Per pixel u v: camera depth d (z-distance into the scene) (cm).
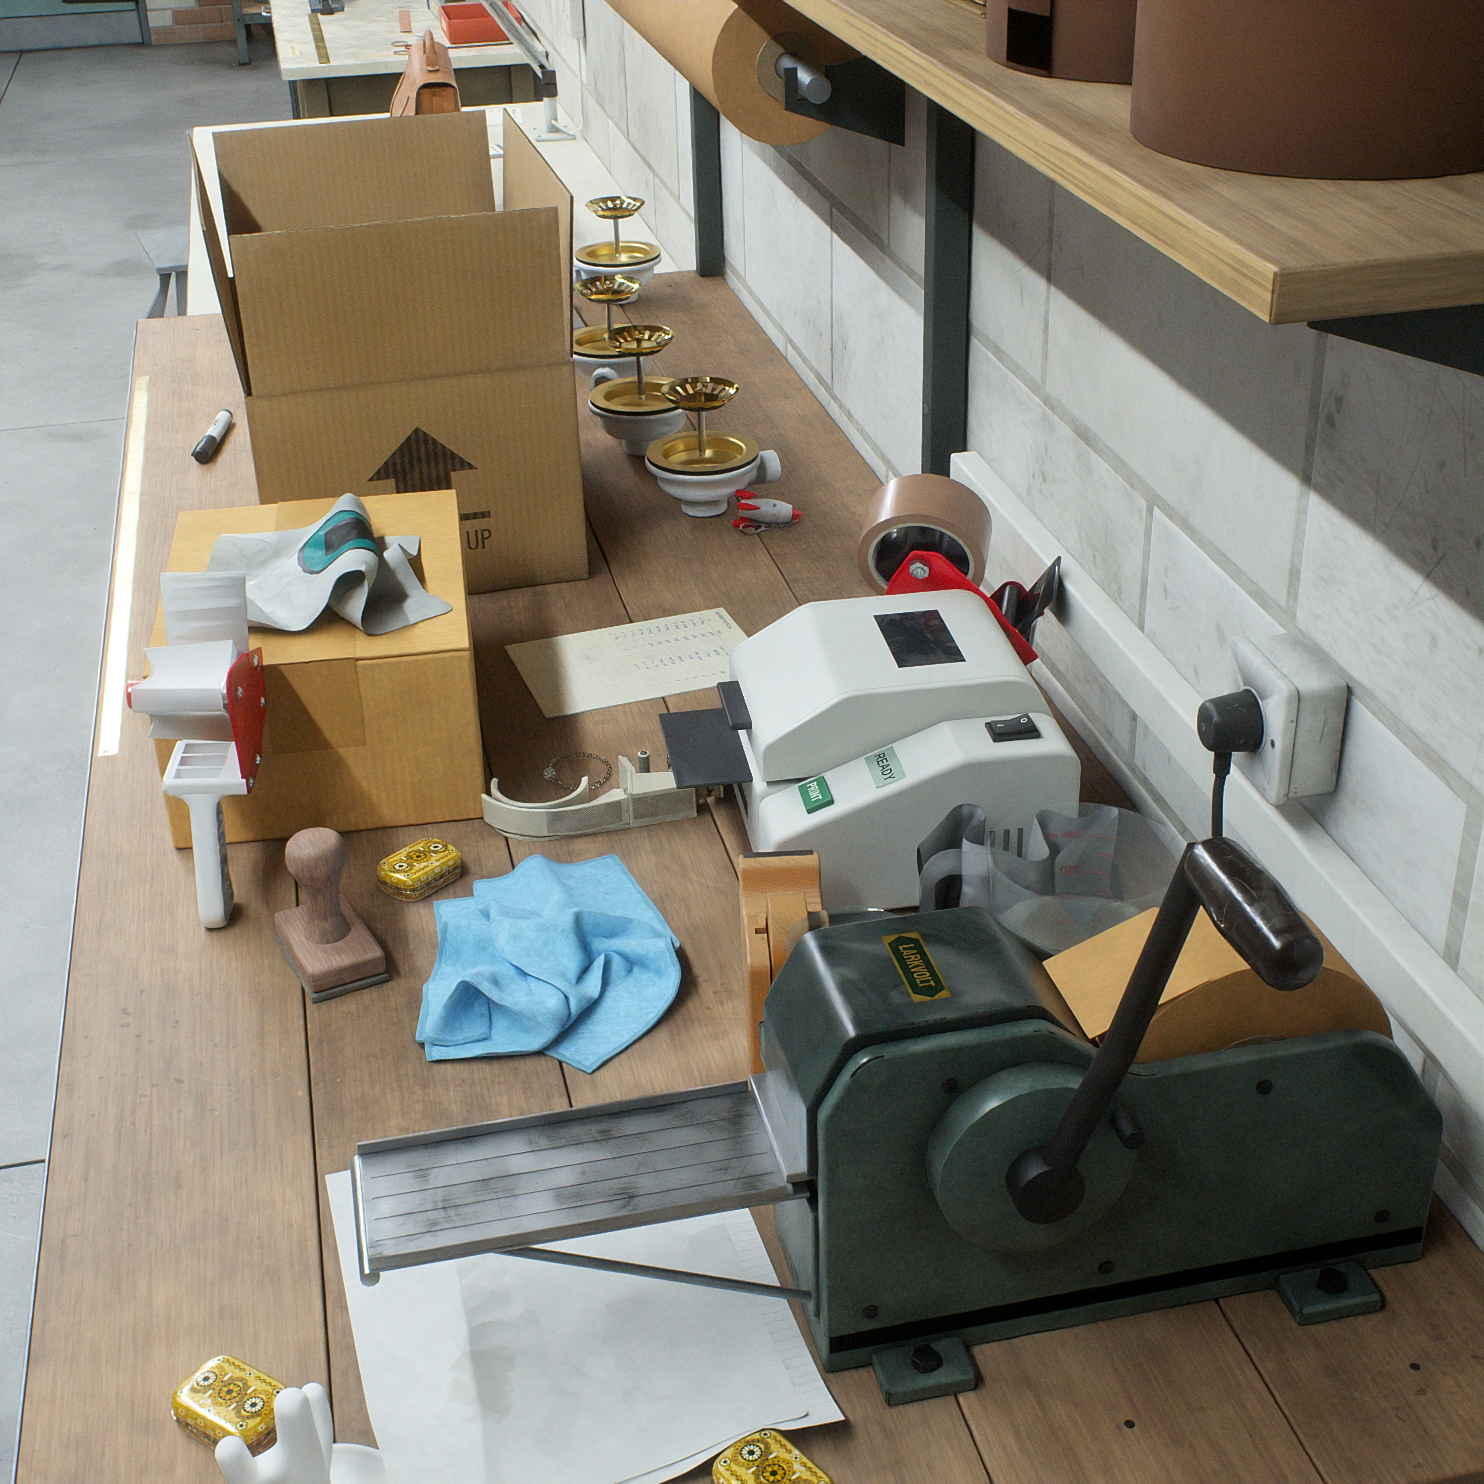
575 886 150.0
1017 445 176.7
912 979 103.8
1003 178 171.4
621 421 222.1
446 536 171.2
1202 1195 108.9
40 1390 109.5
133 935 147.3
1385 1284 113.7
